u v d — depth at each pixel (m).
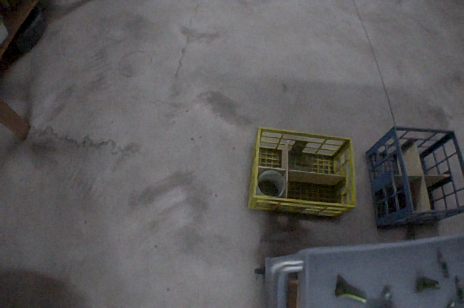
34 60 1.599
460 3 1.792
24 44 1.573
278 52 1.491
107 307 0.943
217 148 1.238
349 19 1.623
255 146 1.149
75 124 1.341
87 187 1.182
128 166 1.220
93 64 1.529
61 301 0.951
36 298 0.952
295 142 1.118
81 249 1.054
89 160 1.243
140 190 1.166
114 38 1.621
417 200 0.958
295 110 1.309
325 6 1.689
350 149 1.001
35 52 1.636
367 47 1.499
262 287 0.958
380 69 1.415
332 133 1.241
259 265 0.999
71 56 1.579
